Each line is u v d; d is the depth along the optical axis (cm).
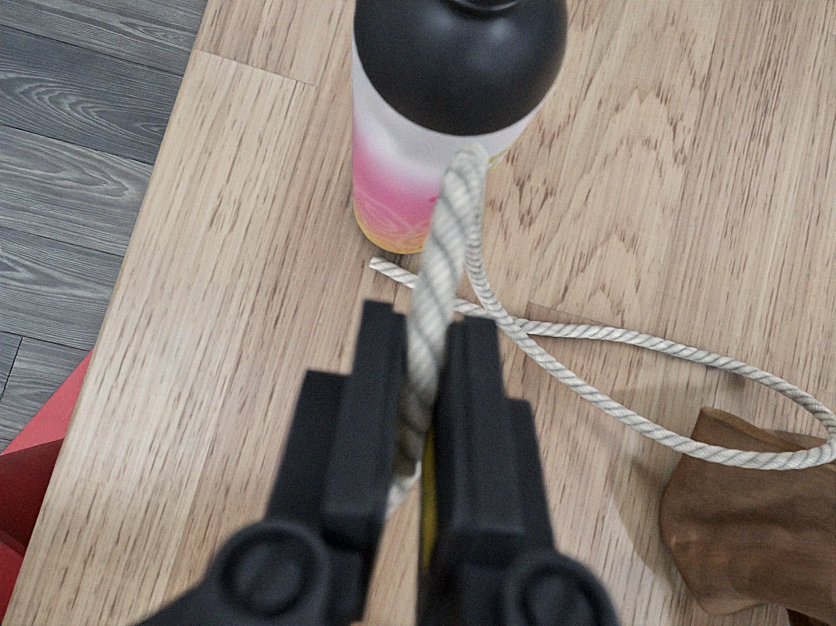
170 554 27.9
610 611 5.8
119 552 27.7
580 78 32.3
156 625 5.5
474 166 10.2
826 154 33.7
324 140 30.3
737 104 33.3
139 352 28.4
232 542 5.7
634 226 32.0
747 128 33.3
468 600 6.2
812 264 33.1
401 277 29.6
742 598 25.8
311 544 5.9
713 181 32.8
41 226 109.7
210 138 29.6
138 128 113.1
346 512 6.0
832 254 33.3
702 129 32.9
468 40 11.8
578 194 31.7
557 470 30.5
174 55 115.0
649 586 30.6
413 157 15.7
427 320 8.8
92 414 28.0
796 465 24.8
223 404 28.7
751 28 33.8
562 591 6.1
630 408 31.2
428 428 10.0
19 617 27.0
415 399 9.0
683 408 31.5
